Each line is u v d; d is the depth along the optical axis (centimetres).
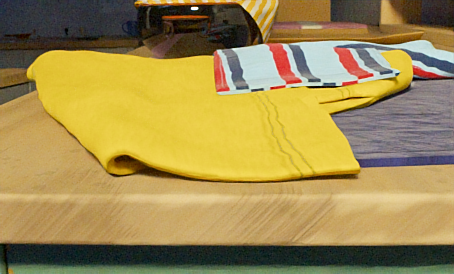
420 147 24.8
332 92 34.2
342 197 20.0
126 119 24.5
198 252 23.9
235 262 24.0
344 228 20.2
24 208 20.6
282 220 20.2
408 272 23.7
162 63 43.7
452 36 85.5
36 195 20.6
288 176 21.2
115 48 336.9
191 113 29.0
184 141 24.3
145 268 24.2
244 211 20.2
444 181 21.3
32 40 354.3
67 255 24.3
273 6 62.4
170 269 24.2
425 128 28.5
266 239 20.4
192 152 22.6
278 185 21.2
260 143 25.2
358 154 23.8
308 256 23.8
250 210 20.2
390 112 32.8
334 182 21.4
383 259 23.7
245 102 31.0
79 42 333.8
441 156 23.3
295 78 36.7
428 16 145.0
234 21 58.7
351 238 20.2
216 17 57.8
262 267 24.0
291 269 23.9
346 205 20.0
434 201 19.8
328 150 22.7
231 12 58.3
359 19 235.3
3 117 35.3
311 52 40.6
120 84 33.7
